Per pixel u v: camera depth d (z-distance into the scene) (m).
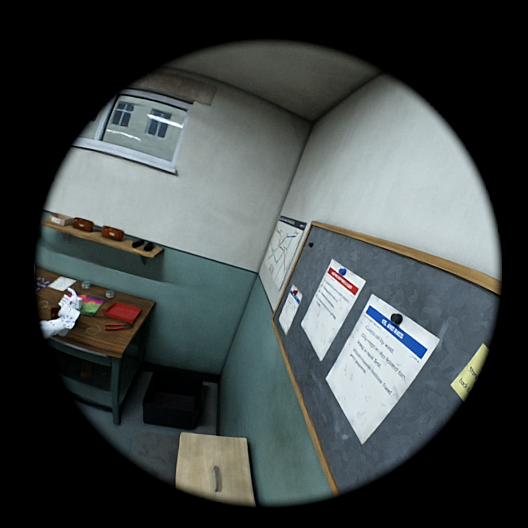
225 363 2.120
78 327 1.147
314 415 0.596
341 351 0.577
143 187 1.456
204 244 1.687
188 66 1.154
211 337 2.002
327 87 1.017
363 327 0.526
